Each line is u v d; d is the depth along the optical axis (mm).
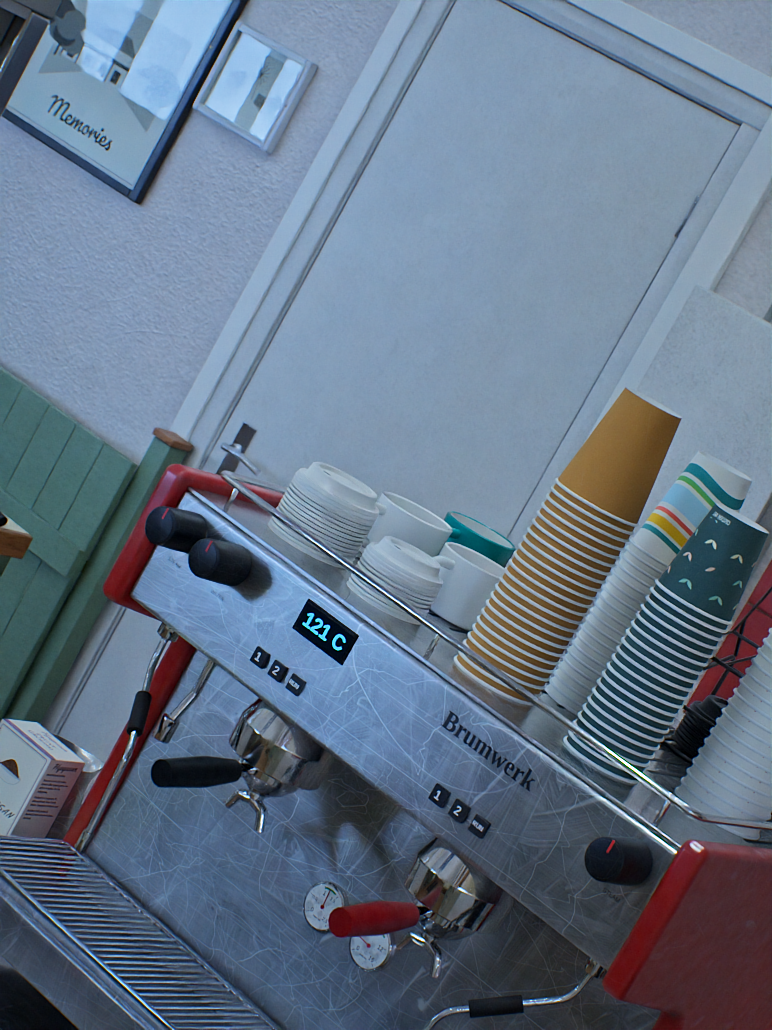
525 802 2326
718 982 2364
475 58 5390
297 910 2619
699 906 2251
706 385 4853
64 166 5976
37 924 2548
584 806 2292
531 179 5266
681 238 5037
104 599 5653
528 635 2431
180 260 5741
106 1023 2476
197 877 2694
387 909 2344
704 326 4875
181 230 5753
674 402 4885
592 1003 2421
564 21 5265
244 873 2662
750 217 4952
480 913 2387
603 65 5214
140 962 2565
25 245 6005
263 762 2520
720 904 2281
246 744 2529
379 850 2577
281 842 2643
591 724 2366
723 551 2330
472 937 2503
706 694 4642
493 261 5286
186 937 2690
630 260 5108
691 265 5003
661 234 5079
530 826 2319
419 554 2573
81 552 5588
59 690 5719
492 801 2345
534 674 2445
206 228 5714
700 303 4887
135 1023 2457
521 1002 2309
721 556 2331
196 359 5671
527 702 2456
